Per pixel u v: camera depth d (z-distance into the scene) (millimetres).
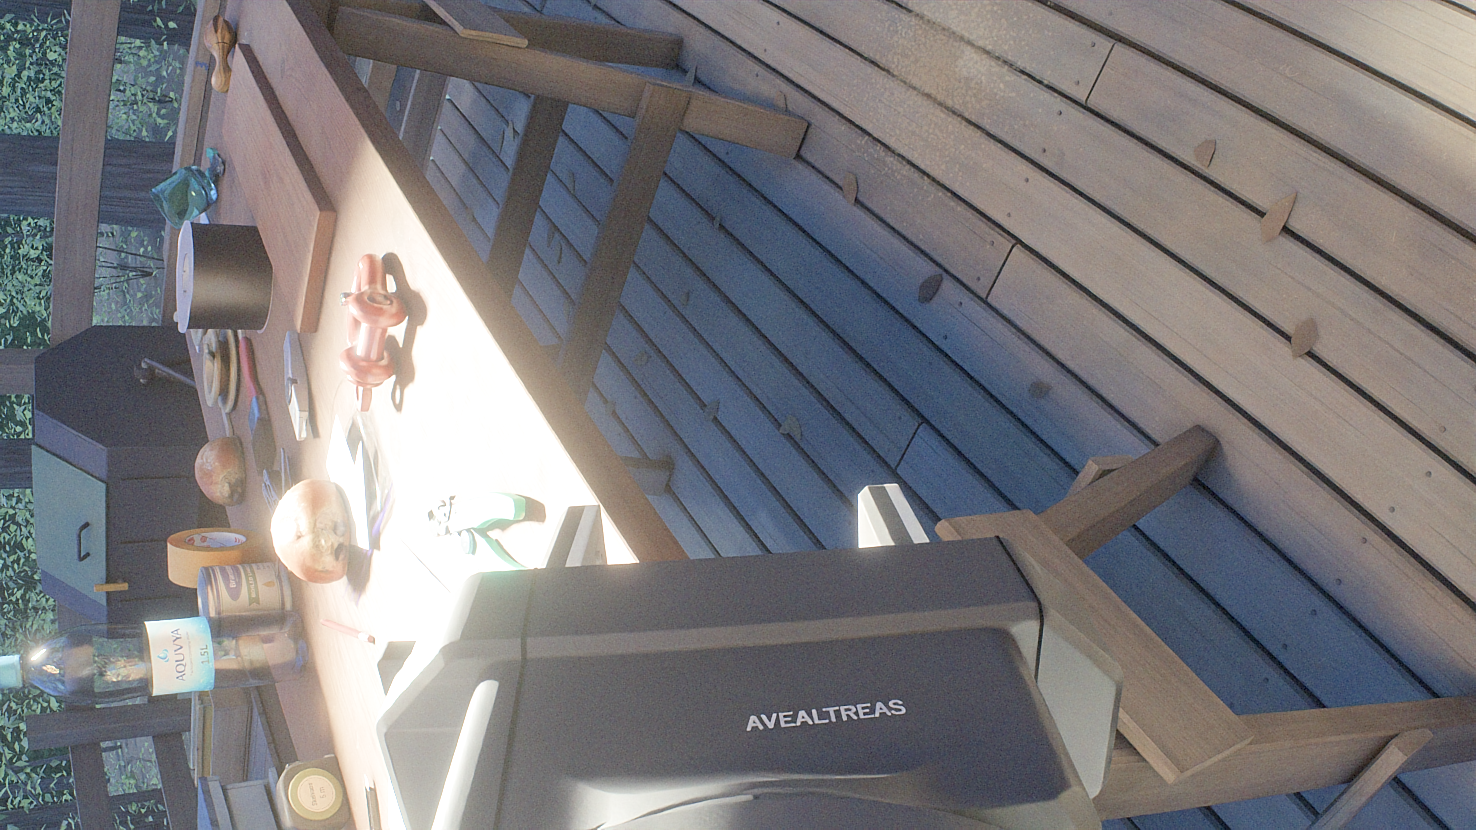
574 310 1648
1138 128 1147
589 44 1720
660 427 1954
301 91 1124
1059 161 1239
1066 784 121
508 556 684
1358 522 958
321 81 1054
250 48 1375
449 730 158
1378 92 918
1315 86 972
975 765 126
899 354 1466
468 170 2660
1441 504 889
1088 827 122
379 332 815
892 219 1469
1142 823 1158
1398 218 913
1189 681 637
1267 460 1039
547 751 133
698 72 1833
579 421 649
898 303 1466
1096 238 1202
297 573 937
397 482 856
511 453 675
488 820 121
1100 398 1219
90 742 3525
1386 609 934
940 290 1403
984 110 1328
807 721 136
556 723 139
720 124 1552
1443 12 857
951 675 144
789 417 1657
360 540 915
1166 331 1133
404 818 166
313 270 1015
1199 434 1072
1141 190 1150
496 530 698
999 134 1311
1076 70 1210
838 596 161
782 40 1647
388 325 803
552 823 120
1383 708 724
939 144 1393
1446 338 918
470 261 779
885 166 1476
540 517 644
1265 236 1028
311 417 1078
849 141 1533
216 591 1131
